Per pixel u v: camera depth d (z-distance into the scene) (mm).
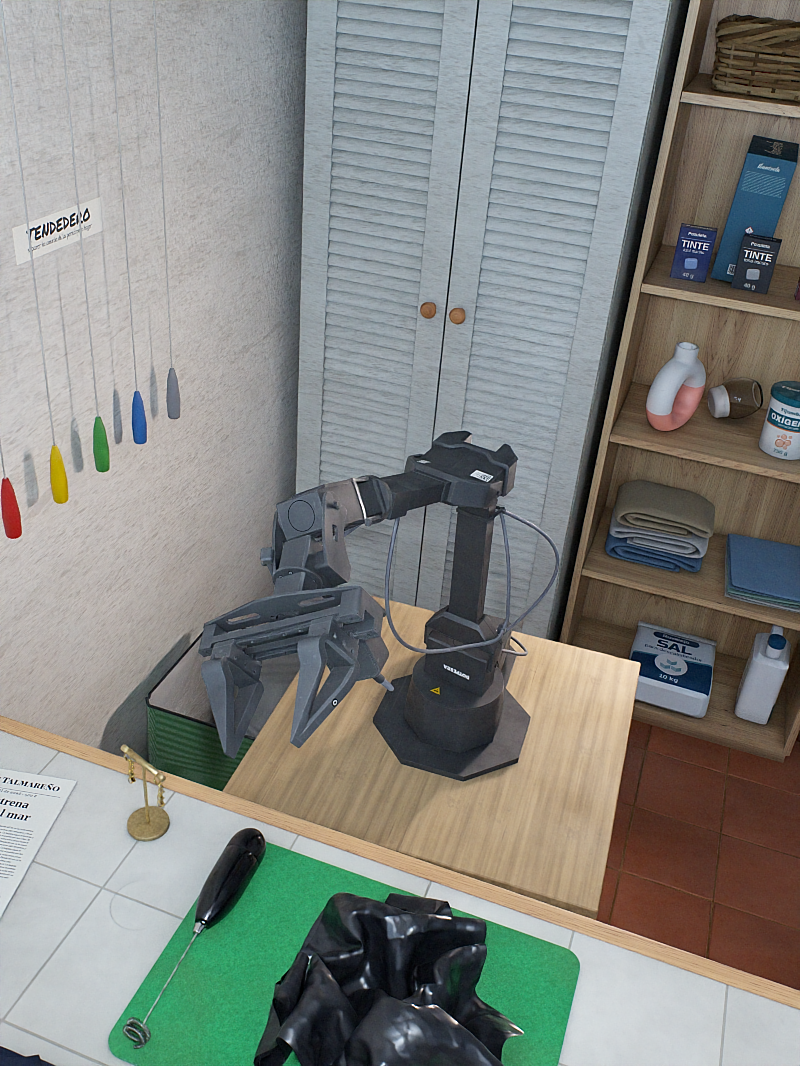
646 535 2375
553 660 1515
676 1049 895
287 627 749
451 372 2117
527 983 934
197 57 1647
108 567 1774
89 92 1411
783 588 2305
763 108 1790
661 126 2005
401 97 1882
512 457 1103
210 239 1833
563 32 1741
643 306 2207
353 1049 807
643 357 2414
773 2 1979
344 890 1006
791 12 1977
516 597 2351
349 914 907
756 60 1793
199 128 1706
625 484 2468
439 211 1959
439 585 2399
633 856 2214
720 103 1809
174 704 2031
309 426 2306
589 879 1174
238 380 2085
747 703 2471
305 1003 824
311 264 2108
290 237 2155
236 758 1868
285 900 991
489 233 1955
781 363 2309
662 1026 912
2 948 928
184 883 1003
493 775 1304
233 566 2295
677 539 2357
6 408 1407
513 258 1956
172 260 1727
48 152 1360
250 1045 864
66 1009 883
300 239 2207
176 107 1625
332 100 1926
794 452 2137
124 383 1678
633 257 2115
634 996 936
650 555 2401
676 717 2498
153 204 1630
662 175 1901
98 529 1712
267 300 2123
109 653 1852
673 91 1826
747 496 2493
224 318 1959
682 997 939
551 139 1835
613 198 1836
